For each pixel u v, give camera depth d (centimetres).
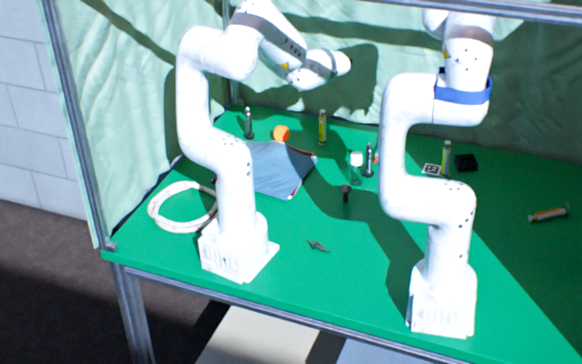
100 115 157.6
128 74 164.8
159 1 170.3
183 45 139.6
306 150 192.7
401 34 184.6
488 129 188.0
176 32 179.1
